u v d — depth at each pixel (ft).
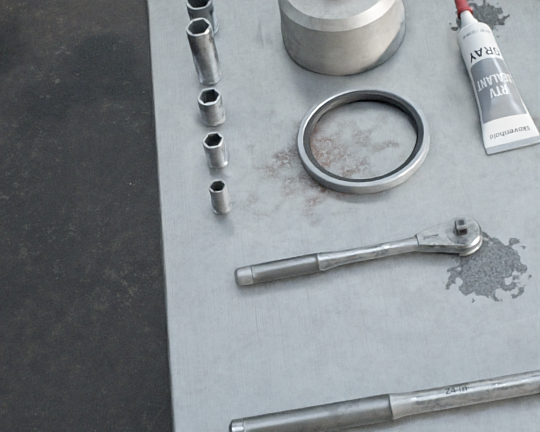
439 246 3.873
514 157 4.066
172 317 3.896
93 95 8.300
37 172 8.013
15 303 7.507
